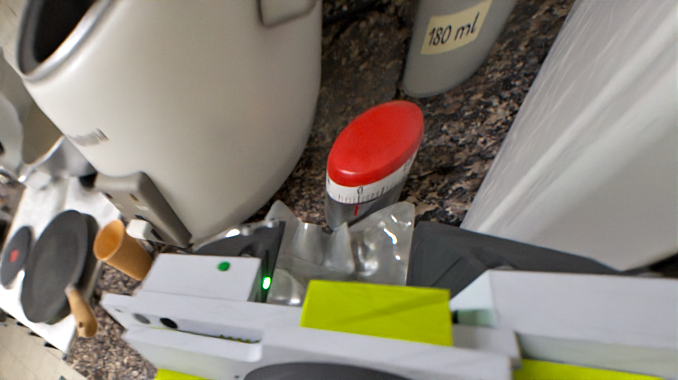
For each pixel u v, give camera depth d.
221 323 0.062
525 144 0.103
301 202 0.230
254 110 0.158
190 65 0.129
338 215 0.189
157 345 0.066
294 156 0.209
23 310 0.461
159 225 0.228
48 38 0.187
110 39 0.117
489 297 0.052
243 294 0.066
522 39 0.166
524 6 0.169
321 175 0.224
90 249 0.406
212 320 0.063
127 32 0.115
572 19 0.127
